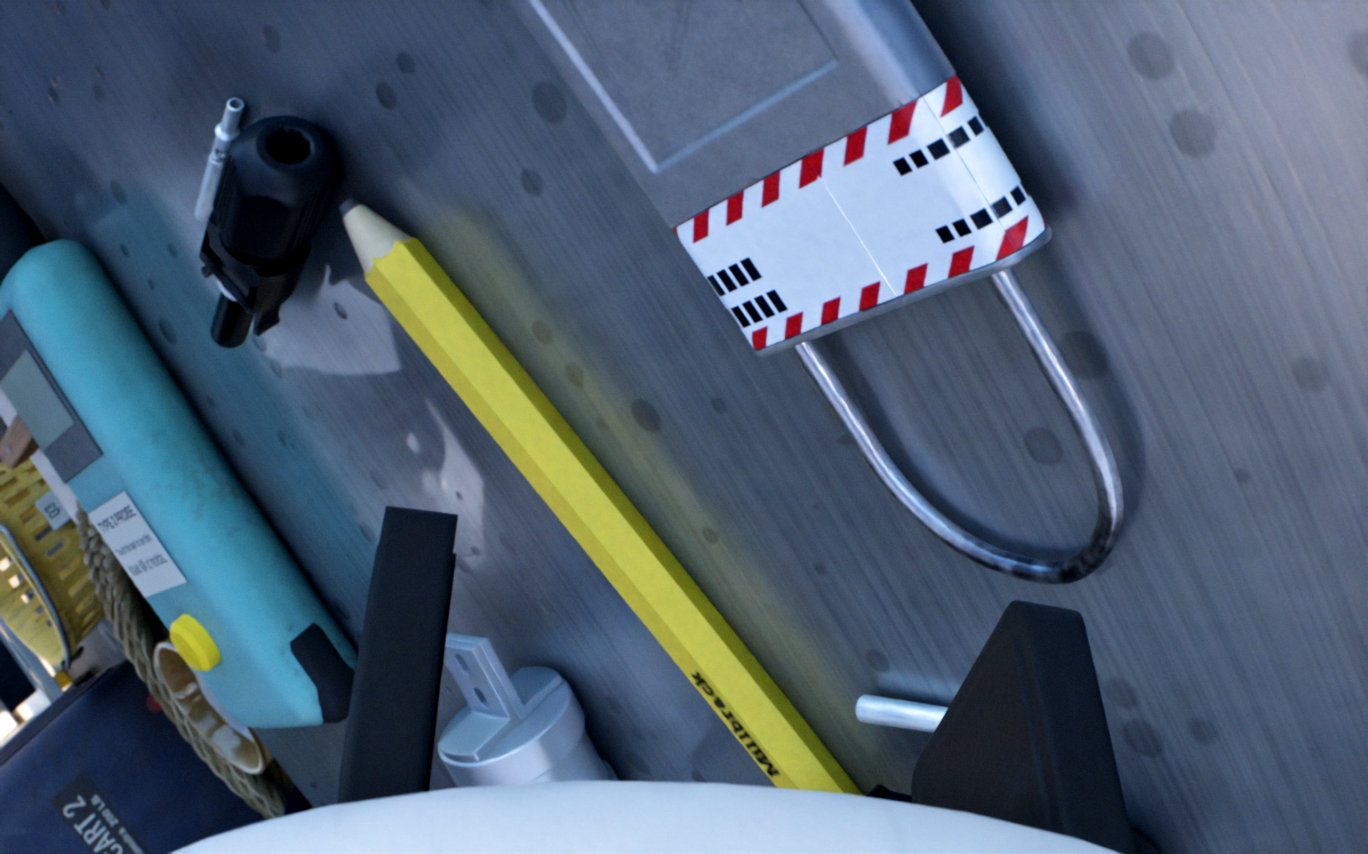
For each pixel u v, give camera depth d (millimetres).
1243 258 135
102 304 275
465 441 244
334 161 204
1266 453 150
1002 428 171
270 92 205
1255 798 188
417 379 239
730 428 201
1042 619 84
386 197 208
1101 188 139
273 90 205
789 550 212
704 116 148
